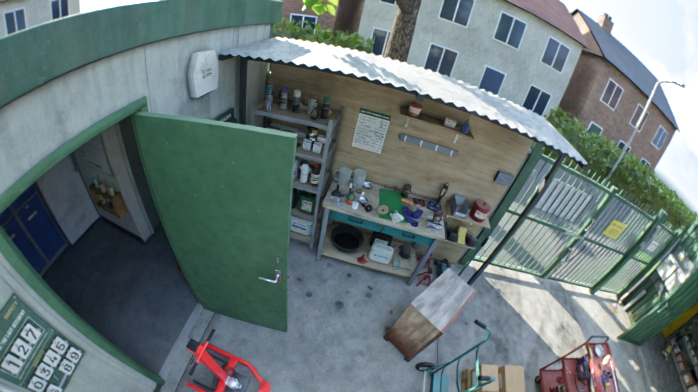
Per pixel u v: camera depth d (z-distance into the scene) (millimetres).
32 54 331
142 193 2453
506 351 2452
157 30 875
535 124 1654
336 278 2917
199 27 1151
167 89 1177
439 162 2562
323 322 2477
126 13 653
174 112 1307
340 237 3177
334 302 2678
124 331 1788
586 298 3233
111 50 677
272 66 2273
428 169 2638
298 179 2672
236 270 1693
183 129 1033
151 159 1155
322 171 2432
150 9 766
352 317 2580
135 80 924
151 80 1027
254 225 1377
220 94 1721
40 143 510
